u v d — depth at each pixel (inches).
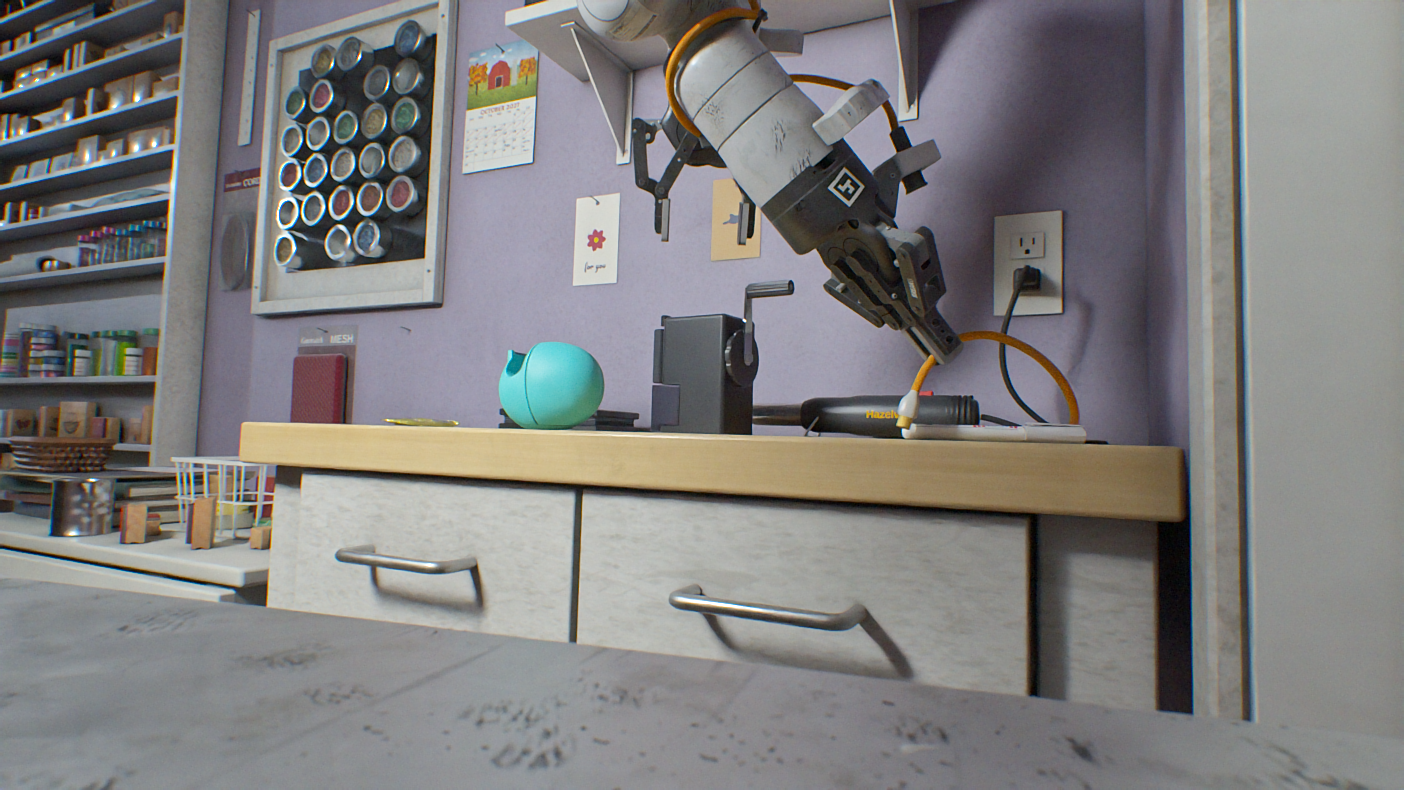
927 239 19.57
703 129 20.90
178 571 32.63
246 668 7.09
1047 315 33.09
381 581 24.96
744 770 5.22
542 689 6.75
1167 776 5.32
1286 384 11.99
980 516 17.10
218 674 6.90
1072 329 32.62
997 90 34.70
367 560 23.18
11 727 5.58
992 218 34.38
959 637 17.09
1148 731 6.16
